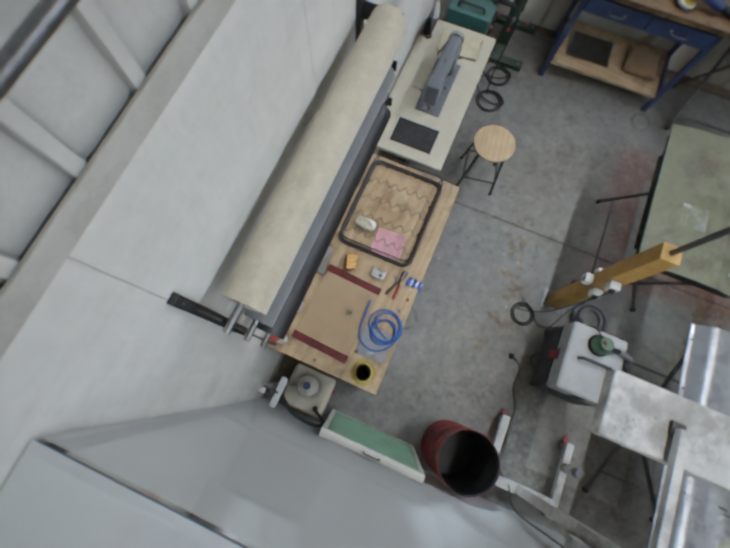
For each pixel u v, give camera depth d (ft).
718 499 6.851
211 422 5.137
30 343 2.408
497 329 10.369
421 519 5.063
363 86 4.651
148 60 2.471
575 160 11.653
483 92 12.200
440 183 8.325
